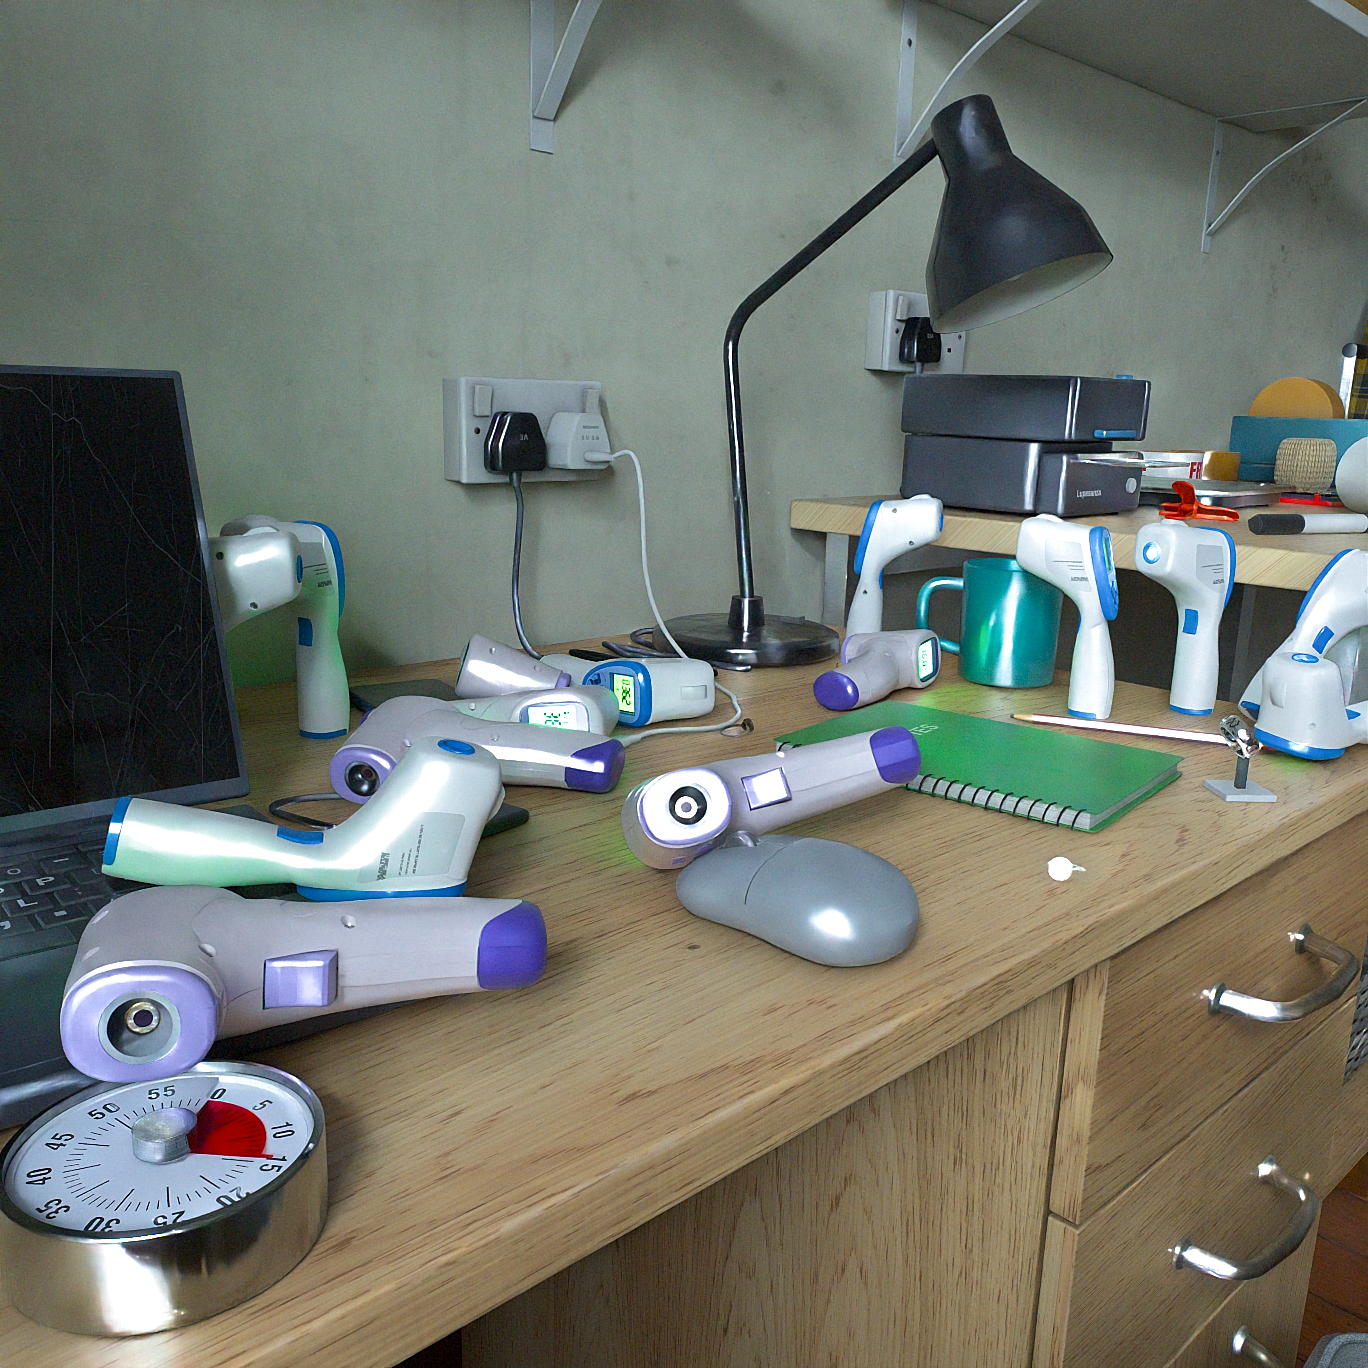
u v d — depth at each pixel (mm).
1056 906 554
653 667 828
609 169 1087
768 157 1215
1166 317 1823
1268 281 2035
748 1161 399
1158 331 1814
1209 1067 728
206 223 861
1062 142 1555
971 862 605
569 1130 374
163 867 471
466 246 1005
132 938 354
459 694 841
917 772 593
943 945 511
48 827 557
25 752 555
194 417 881
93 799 570
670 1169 372
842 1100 430
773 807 566
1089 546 866
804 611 1382
